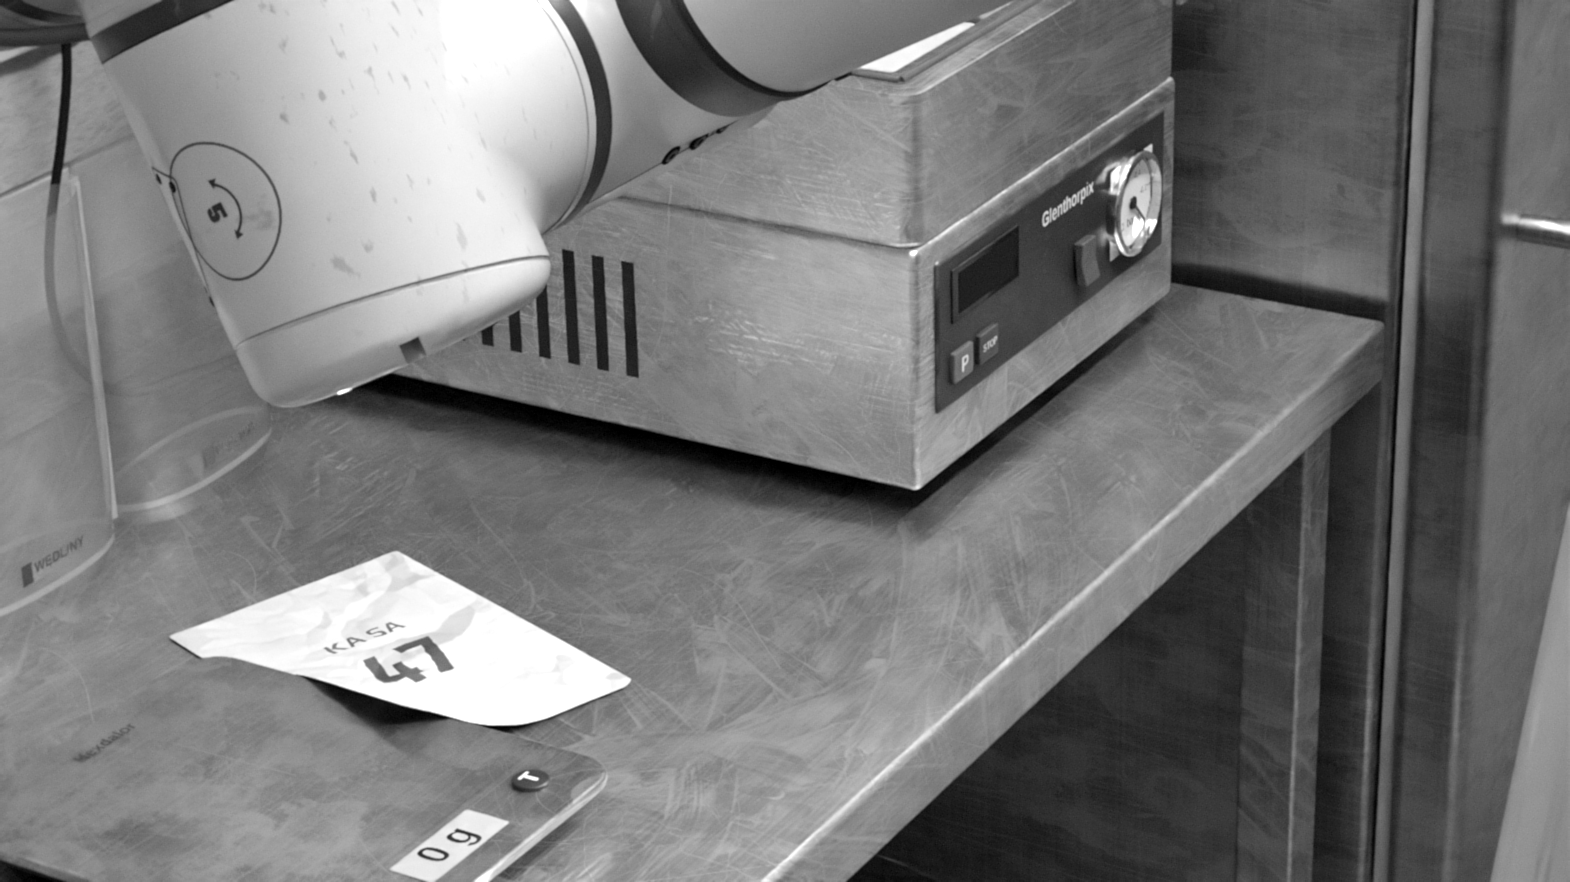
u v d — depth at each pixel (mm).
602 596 1861
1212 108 2210
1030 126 1963
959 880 2549
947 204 1892
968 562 1887
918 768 1712
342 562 1906
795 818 1647
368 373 1044
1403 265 2198
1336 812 2358
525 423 2069
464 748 1670
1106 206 2069
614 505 1963
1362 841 2357
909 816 1713
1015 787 2491
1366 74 2147
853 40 1079
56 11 1092
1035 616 1828
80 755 1672
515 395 2052
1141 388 2093
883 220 1873
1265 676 2250
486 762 1658
